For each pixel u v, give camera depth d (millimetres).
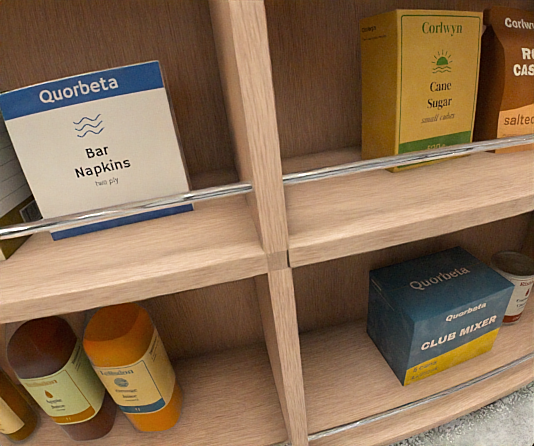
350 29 351
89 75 216
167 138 249
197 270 199
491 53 297
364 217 230
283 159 397
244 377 472
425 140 301
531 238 546
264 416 410
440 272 437
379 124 306
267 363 491
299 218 242
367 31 285
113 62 320
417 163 308
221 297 478
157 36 318
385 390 420
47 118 219
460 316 382
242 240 221
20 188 267
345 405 409
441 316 370
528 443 361
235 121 237
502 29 286
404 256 514
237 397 442
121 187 254
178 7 310
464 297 385
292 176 195
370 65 296
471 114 305
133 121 236
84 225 259
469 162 309
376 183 287
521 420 404
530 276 432
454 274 428
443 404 385
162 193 266
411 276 439
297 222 236
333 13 340
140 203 184
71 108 221
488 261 566
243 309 496
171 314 474
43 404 340
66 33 298
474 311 386
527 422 396
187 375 486
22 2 273
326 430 340
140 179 256
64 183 240
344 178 308
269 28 336
